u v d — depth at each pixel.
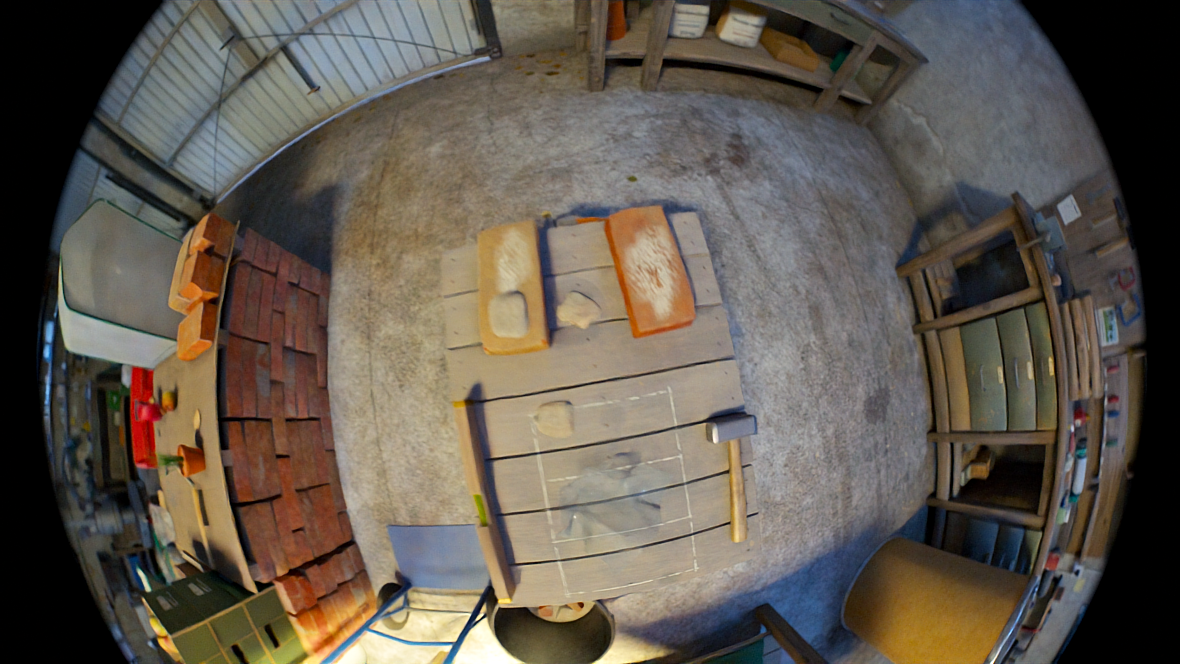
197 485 0.394
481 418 0.577
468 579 0.916
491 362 0.593
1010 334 0.486
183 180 0.717
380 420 1.001
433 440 0.998
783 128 1.253
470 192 1.139
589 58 1.040
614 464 0.570
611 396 0.588
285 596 0.470
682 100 1.250
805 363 1.062
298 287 0.881
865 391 1.050
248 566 0.387
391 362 1.033
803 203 1.174
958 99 0.506
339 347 1.037
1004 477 0.607
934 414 1.038
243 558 0.378
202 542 0.359
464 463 0.509
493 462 0.565
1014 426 0.456
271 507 0.577
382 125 1.217
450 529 0.946
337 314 1.056
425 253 1.097
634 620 0.911
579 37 1.198
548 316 0.608
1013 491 0.474
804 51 1.049
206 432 0.424
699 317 0.613
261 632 0.315
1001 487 0.577
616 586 0.532
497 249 0.559
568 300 0.603
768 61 1.072
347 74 1.027
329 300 1.065
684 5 0.846
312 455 0.838
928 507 0.961
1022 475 0.481
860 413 1.036
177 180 0.658
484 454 0.567
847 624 0.833
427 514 0.957
